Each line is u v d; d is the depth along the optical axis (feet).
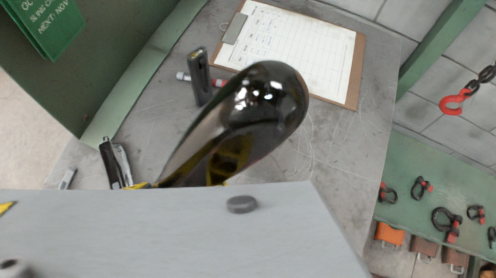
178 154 0.366
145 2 1.653
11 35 0.854
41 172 4.241
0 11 0.764
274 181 1.545
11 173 4.177
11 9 0.742
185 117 1.675
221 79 1.798
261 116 0.256
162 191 0.224
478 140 2.931
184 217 0.171
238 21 1.973
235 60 1.850
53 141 4.488
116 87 1.717
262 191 0.210
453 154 3.413
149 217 0.172
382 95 1.822
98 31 1.362
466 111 2.662
